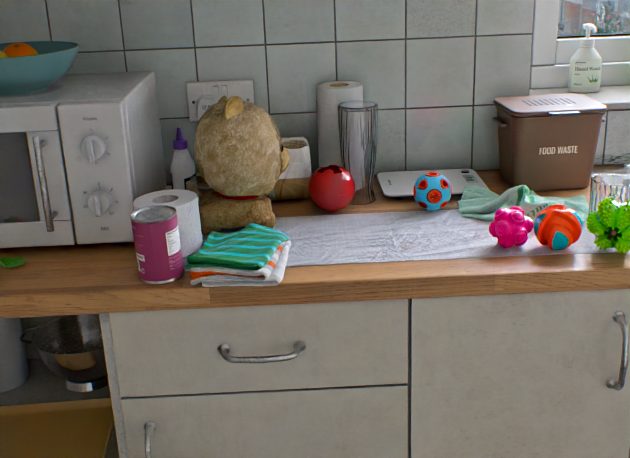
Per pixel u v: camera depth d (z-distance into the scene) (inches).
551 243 52.75
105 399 66.90
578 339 53.18
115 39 67.46
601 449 56.22
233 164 55.60
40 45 62.62
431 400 54.42
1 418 65.89
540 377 54.08
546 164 64.99
